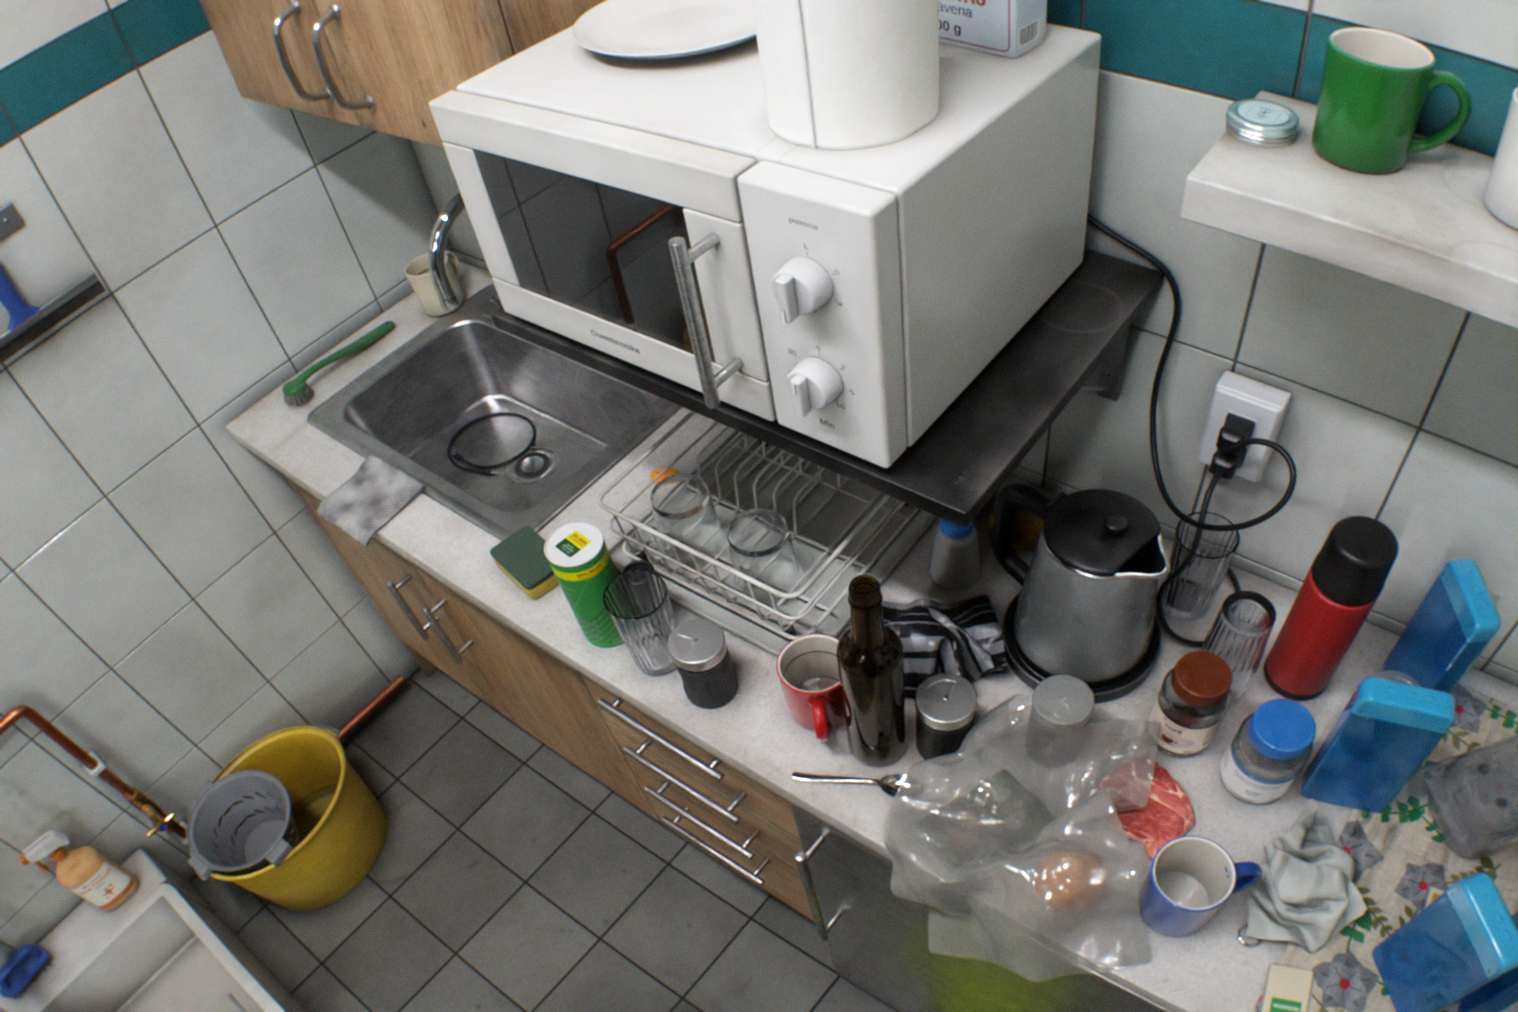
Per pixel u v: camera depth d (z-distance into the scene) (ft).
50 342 4.433
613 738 5.211
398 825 6.685
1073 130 2.795
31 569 4.772
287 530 6.121
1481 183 2.254
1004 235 2.703
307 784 6.671
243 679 6.264
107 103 4.171
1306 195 2.259
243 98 4.734
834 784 3.584
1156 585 3.425
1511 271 1.999
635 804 6.091
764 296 2.536
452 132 2.862
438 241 4.508
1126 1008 3.163
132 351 4.826
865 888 3.905
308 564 6.363
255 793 6.082
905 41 2.155
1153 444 3.602
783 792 3.627
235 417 5.504
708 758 4.383
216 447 5.477
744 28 2.861
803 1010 5.592
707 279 2.628
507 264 3.202
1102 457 4.113
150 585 5.441
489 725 7.203
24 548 4.699
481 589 4.386
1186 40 2.706
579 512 4.647
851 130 2.276
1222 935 3.018
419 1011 5.740
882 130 2.287
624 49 2.833
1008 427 2.867
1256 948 2.967
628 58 2.853
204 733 6.148
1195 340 3.432
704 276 2.626
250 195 5.014
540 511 4.667
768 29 2.167
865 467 2.816
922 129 2.358
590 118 2.615
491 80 2.867
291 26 3.764
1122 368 3.727
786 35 2.140
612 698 4.644
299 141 5.106
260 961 5.970
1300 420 3.372
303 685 6.718
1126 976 2.974
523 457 5.752
